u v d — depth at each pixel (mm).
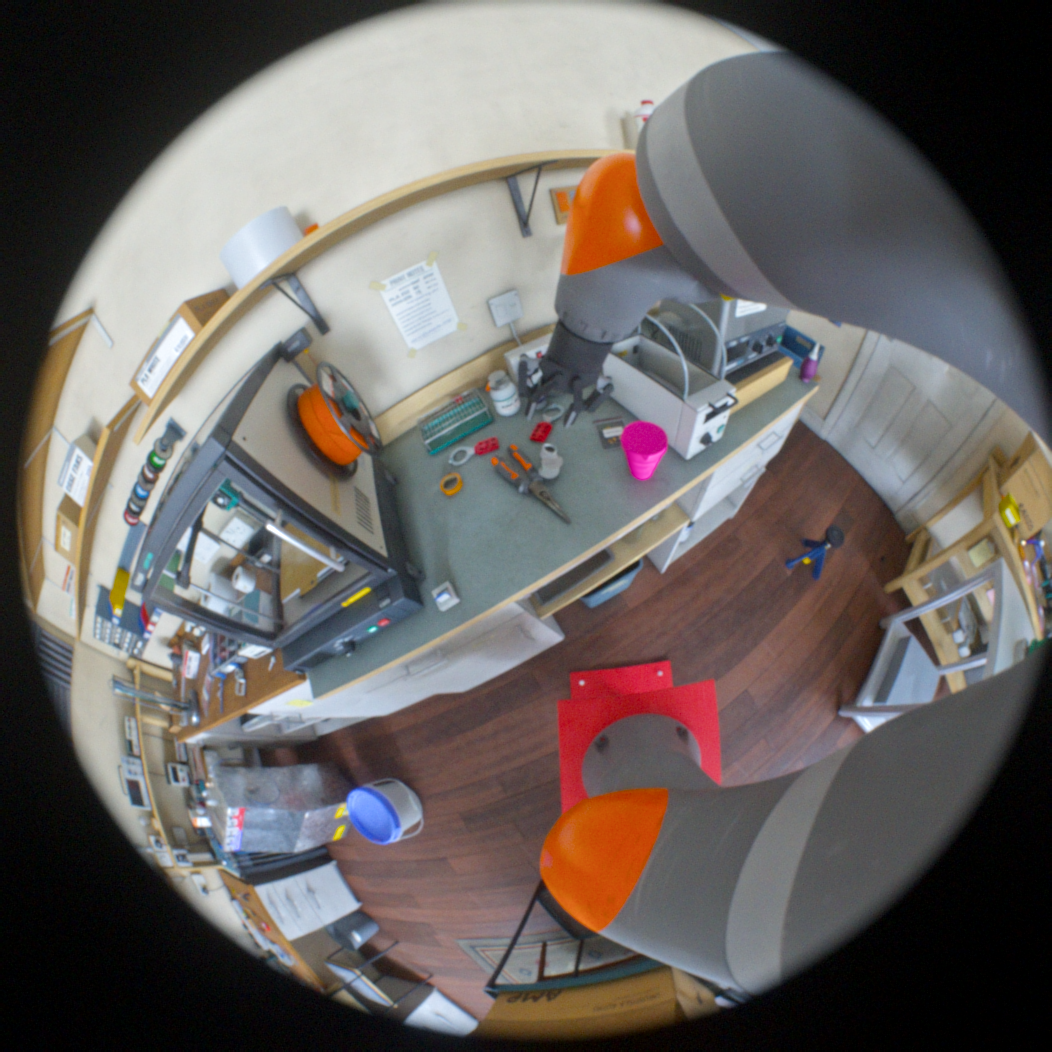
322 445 361
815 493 1282
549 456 583
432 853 754
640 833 100
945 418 452
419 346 644
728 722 900
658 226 90
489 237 501
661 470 545
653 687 1060
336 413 350
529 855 734
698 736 426
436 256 486
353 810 726
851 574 1005
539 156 252
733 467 680
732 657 1039
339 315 475
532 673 1212
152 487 306
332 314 463
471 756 1048
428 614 497
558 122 270
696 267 99
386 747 1104
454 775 1002
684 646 1125
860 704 602
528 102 205
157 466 293
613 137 324
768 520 1296
